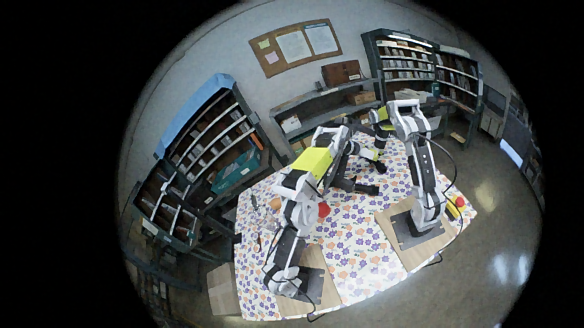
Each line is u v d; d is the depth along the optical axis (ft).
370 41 2.255
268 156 3.884
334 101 4.573
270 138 4.836
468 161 4.203
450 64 2.010
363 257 1.313
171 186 2.711
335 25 1.869
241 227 2.095
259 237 1.849
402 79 3.616
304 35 2.070
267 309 1.151
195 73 1.363
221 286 2.484
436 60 2.506
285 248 0.965
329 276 1.246
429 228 1.018
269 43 1.958
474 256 2.247
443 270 2.592
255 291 1.331
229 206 5.512
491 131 3.584
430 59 2.696
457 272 2.313
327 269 1.299
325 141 1.051
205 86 1.535
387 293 2.874
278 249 0.991
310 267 1.330
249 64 2.351
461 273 2.216
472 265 2.129
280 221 1.919
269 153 4.119
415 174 0.929
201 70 1.450
